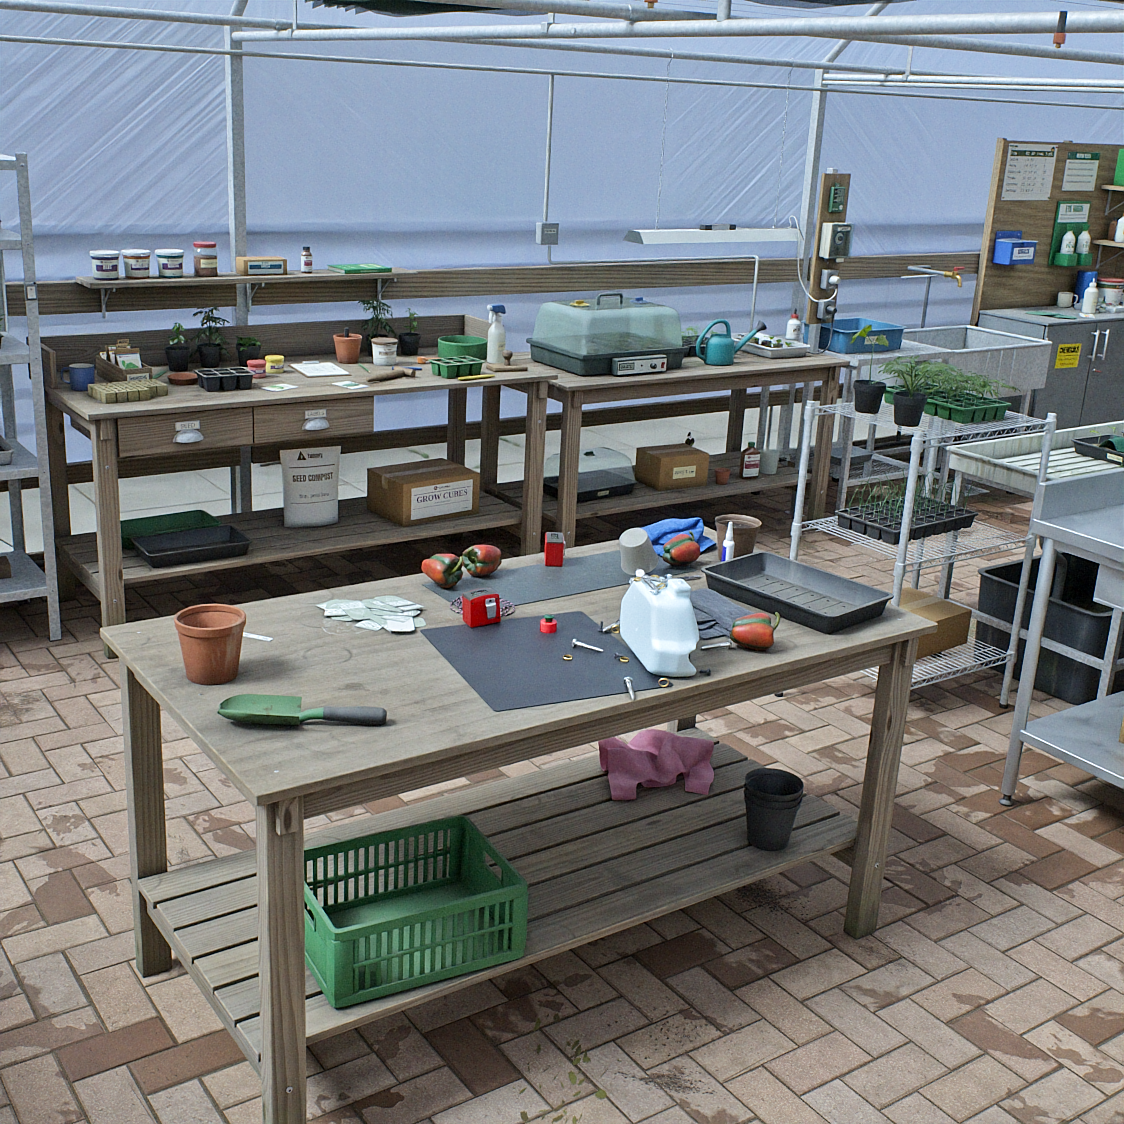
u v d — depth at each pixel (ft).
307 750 7.526
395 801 12.362
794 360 19.991
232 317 17.387
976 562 19.840
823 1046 9.402
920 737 14.156
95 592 15.291
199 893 9.353
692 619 8.637
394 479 17.349
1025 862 11.868
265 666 8.584
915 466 12.915
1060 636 15.090
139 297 16.471
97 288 15.611
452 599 9.855
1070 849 12.114
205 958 8.664
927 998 9.969
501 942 8.923
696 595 9.812
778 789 10.435
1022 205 24.852
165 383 15.643
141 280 15.915
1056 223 25.485
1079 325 24.359
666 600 8.633
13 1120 8.377
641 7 10.180
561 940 9.032
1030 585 16.519
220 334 16.939
